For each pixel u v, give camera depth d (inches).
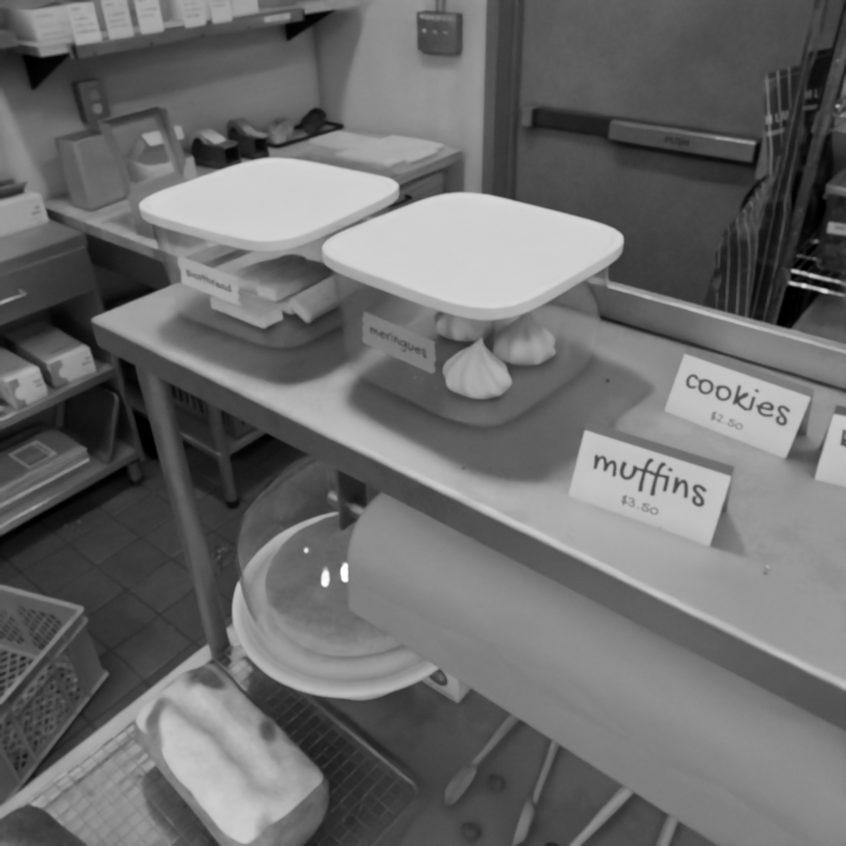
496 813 30.74
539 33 100.58
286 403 22.32
